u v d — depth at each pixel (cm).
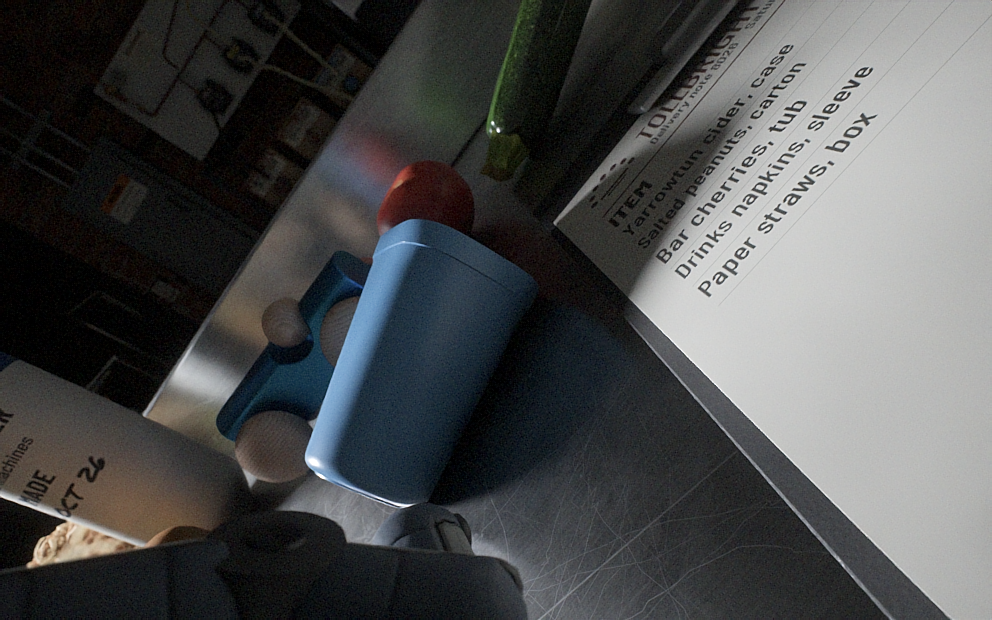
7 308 561.5
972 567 8.4
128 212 271.3
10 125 260.4
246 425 36.1
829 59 17.2
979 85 12.6
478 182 42.4
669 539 13.2
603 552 14.5
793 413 12.0
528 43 34.4
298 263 52.1
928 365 10.3
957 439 9.4
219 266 288.5
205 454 43.7
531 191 32.5
